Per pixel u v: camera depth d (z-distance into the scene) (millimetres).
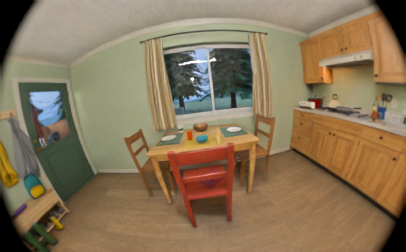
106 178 1669
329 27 832
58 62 886
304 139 1540
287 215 801
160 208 1125
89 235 603
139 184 1557
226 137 1159
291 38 1361
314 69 1275
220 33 1337
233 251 618
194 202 1206
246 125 1766
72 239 472
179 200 1249
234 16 1173
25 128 479
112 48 1244
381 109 433
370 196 391
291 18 1001
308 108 1390
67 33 564
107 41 1133
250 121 1751
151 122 1648
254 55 1351
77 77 1275
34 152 580
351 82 840
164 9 909
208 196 789
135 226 857
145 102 1555
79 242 482
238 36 1359
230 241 709
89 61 1236
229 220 904
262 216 882
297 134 1706
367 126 514
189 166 1899
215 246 683
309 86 1631
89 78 1326
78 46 884
